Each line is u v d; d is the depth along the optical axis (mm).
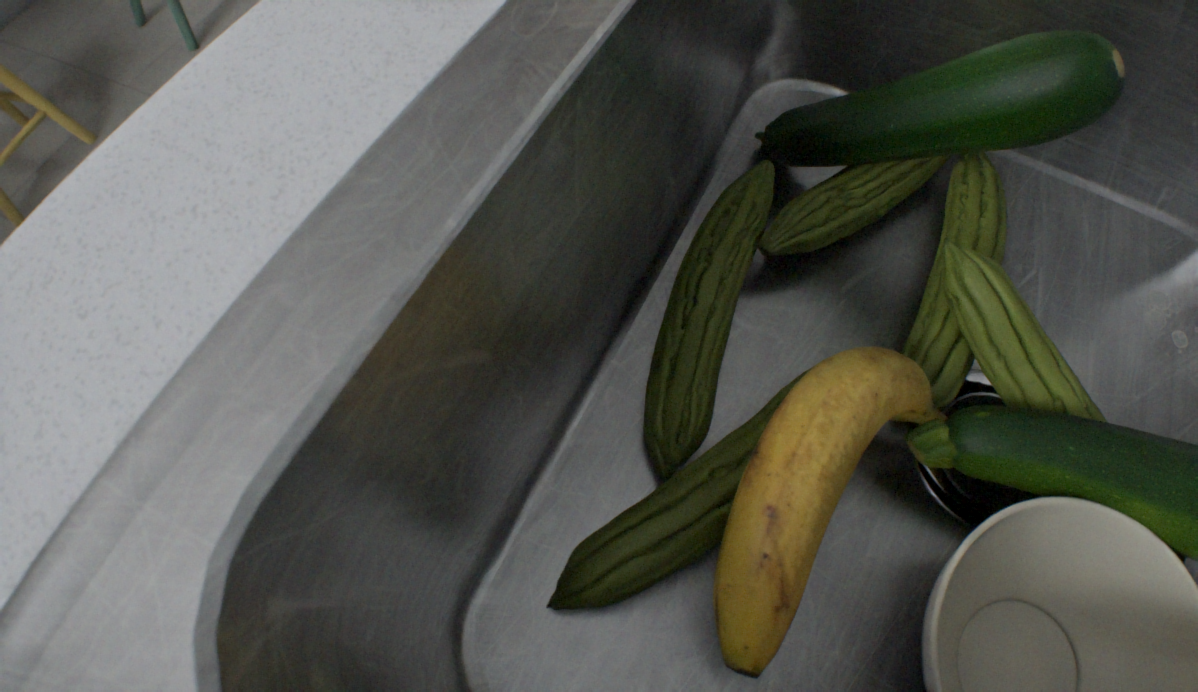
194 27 1633
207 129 192
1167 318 346
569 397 316
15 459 141
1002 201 348
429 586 239
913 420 288
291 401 145
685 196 380
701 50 305
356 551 182
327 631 169
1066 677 254
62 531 129
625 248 310
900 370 271
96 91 1526
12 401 148
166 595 124
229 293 162
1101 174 386
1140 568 241
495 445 250
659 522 266
